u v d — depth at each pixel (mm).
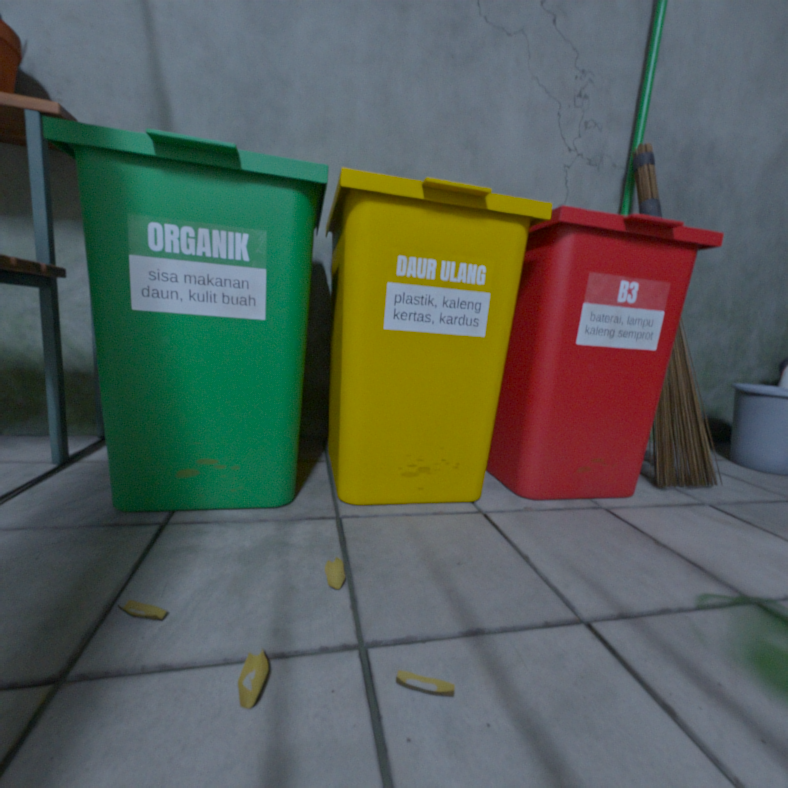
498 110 957
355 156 906
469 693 328
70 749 264
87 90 776
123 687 310
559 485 727
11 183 777
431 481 666
